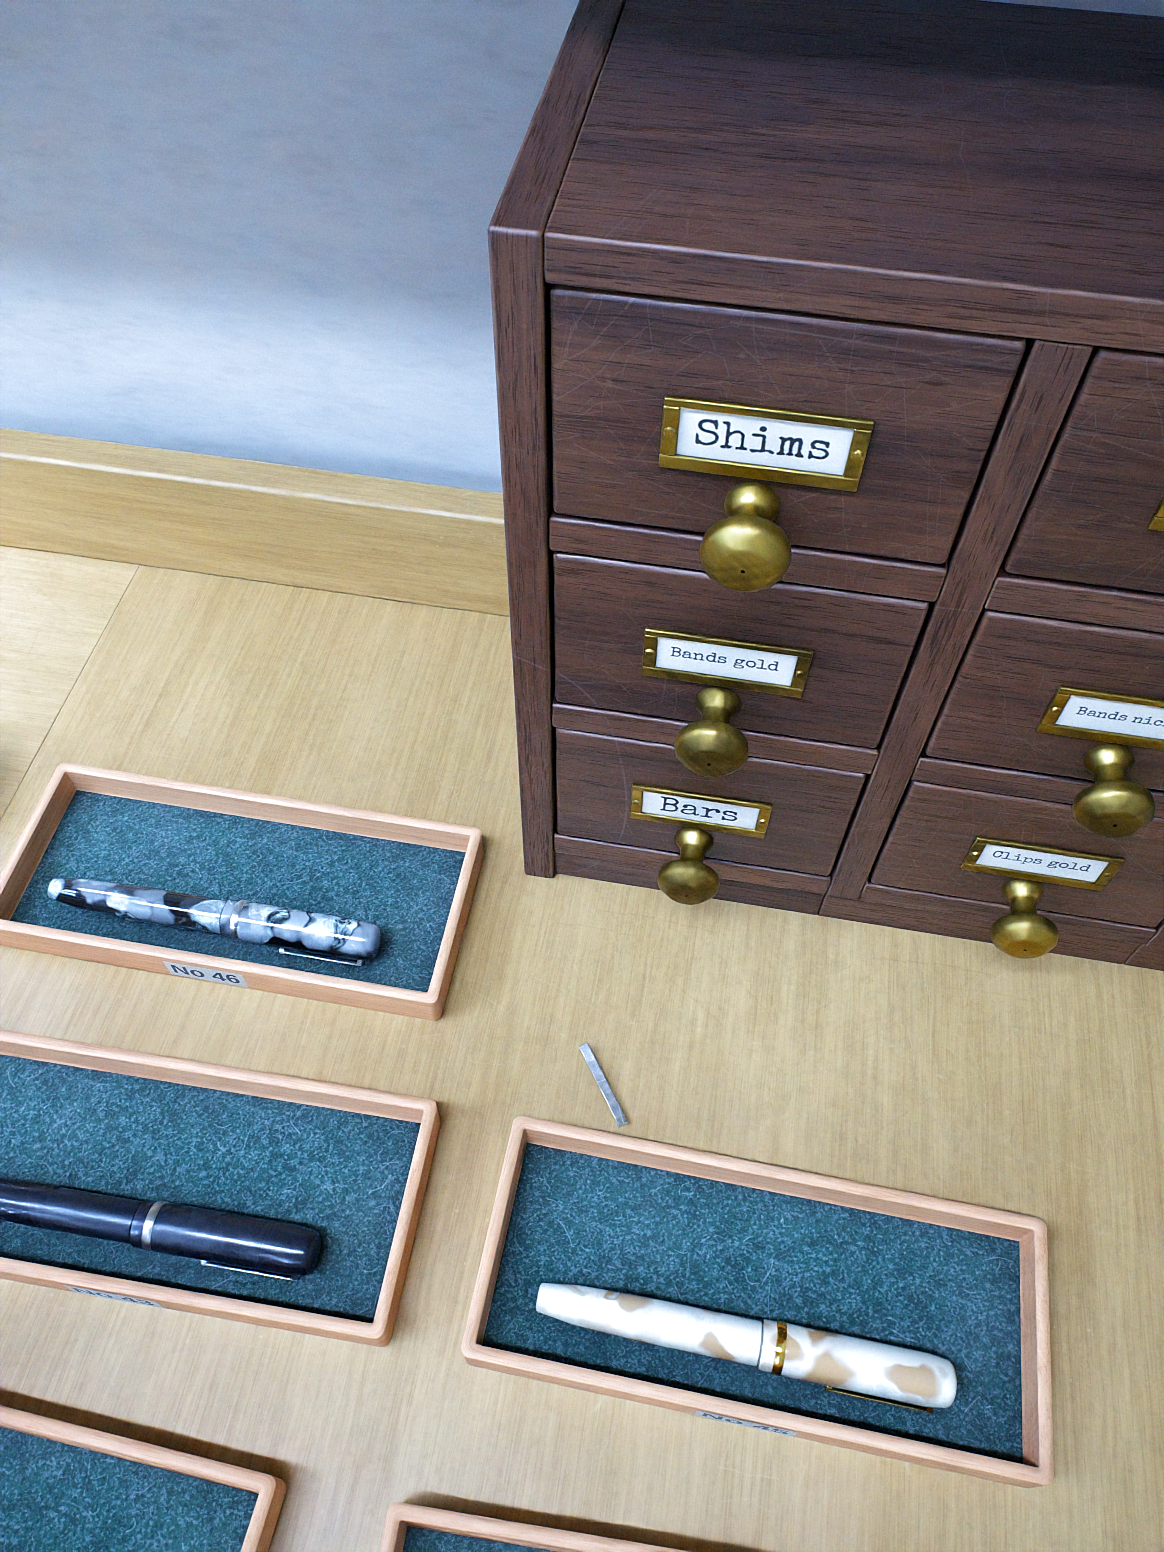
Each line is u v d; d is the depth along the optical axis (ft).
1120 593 0.967
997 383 0.829
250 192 1.420
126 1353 1.203
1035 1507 1.135
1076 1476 1.150
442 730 1.659
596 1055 1.389
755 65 0.934
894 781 1.227
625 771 1.299
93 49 1.312
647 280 0.810
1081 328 0.783
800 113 0.891
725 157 0.853
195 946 1.446
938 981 1.448
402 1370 1.197
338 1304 1.216
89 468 1.679
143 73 1.324
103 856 1.517
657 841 1.406
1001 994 1.439
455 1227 1.277
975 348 0.810
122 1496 1.118
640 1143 1.272
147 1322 1.220
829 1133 1.340
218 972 1.399
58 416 1.776
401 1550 1.098
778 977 1.449
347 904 1.481
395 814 1.579
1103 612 0.986
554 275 0.819
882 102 0.902
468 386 1.597
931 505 0.926
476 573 1.713
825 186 0.833
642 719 1.217
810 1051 1.395
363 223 1.427
